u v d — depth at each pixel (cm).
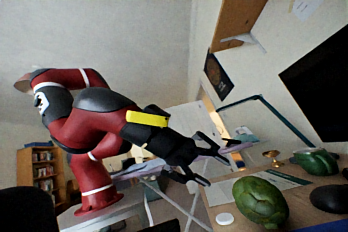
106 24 122.3
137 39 146.0
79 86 54.1
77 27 118.5
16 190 32.8
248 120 115.0
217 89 150.8
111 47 147.5
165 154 24.7
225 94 136.9
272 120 87.1
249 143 74.3
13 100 191.7
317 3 44.5
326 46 33.6
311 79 38.9
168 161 27.1
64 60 148.3
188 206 183.1
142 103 322.1
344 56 31.0
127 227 169.2
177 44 167.8
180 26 143.9
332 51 32.8
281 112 77.4
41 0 95.0
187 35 157.1
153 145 24.5
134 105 26.7
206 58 146.2
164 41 158.0
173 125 263.1
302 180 39.5
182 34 154.8
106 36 133.6
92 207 57.8
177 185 301.1
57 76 47.6
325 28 45.2
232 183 52.2
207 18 112.6
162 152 24.7
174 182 335.4
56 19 108.5
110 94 25.1
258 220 24.1
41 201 35.8
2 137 230.2
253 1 58.2
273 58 68.4
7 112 216.5
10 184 216.1
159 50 169.9
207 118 266.7
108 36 134.1
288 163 58.6
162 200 231.9
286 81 46.5
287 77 45.7
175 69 219.4
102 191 61.9
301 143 72.7
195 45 161.9
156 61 188.6
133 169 81.8
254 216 24.2
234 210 33.6
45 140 300.6
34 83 42.6
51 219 35.9
